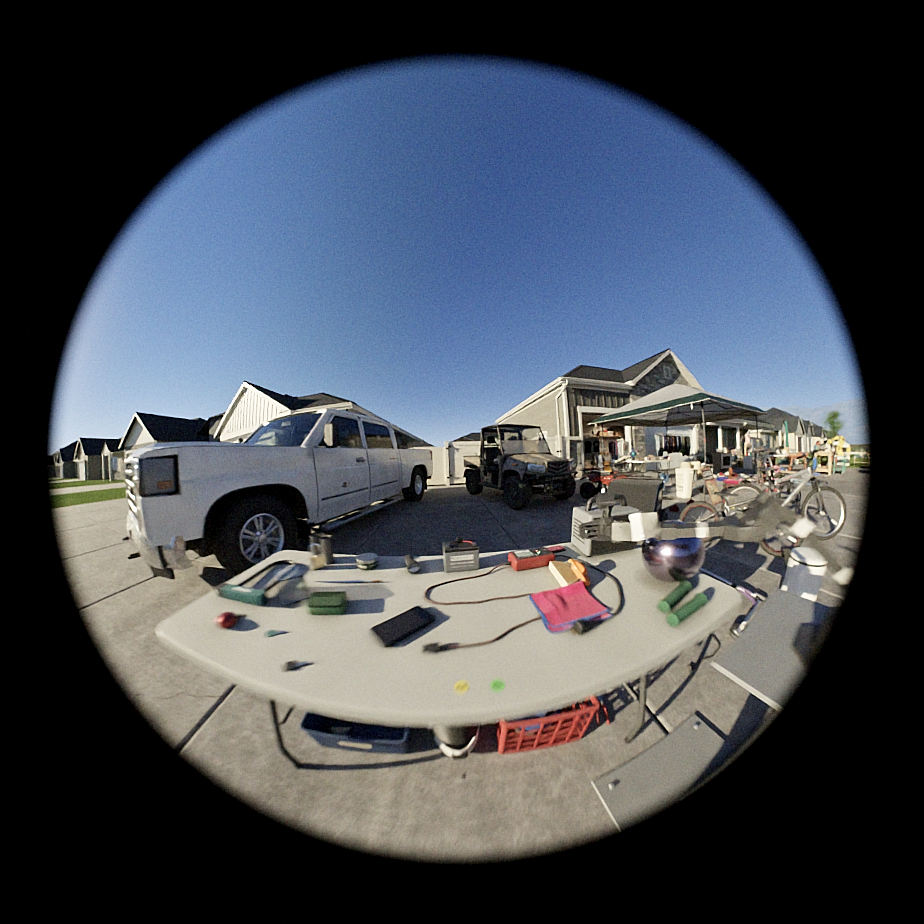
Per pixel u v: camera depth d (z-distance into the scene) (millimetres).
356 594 526
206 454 1086
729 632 541
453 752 399
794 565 437
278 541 1715
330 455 2513
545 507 4196
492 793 260
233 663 206
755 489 1448
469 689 254
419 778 316
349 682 249
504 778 312
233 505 1313
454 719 210
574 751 364
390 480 3964
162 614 629
